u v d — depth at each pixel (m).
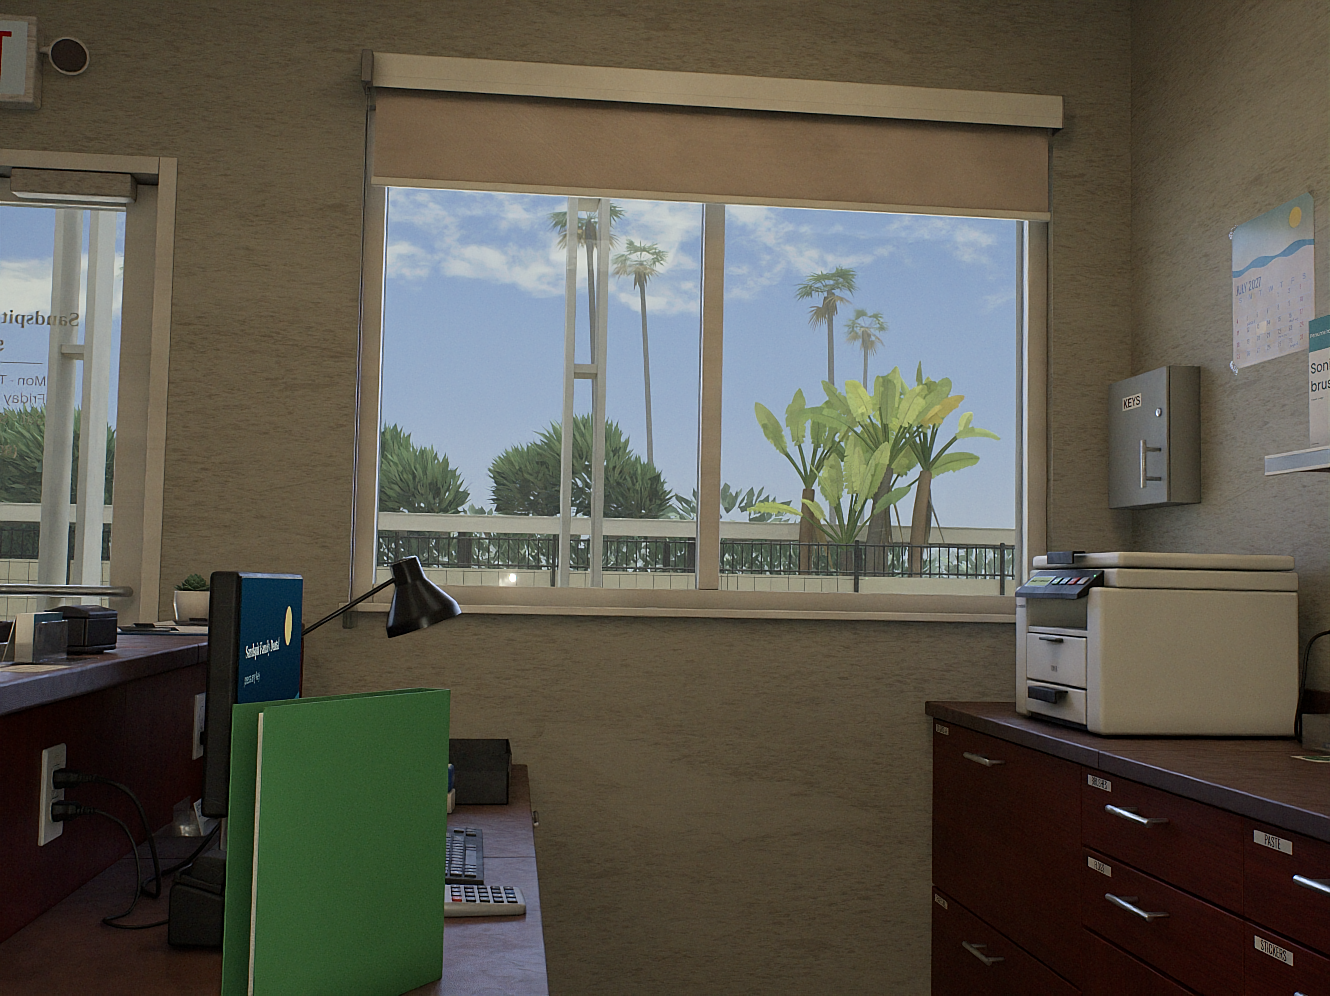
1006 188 3.128
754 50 3.114
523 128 3.005
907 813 3.049
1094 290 3.176
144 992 1.277
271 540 2.922
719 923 2.985
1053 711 2.525
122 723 1.881
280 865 1.147
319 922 1.188
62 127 2.923
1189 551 2.881
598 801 2.970
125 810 1.907
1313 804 1.634
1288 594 2.381
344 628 2.848
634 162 3.029
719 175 3.051
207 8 2.974
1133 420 2.991
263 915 1.129
